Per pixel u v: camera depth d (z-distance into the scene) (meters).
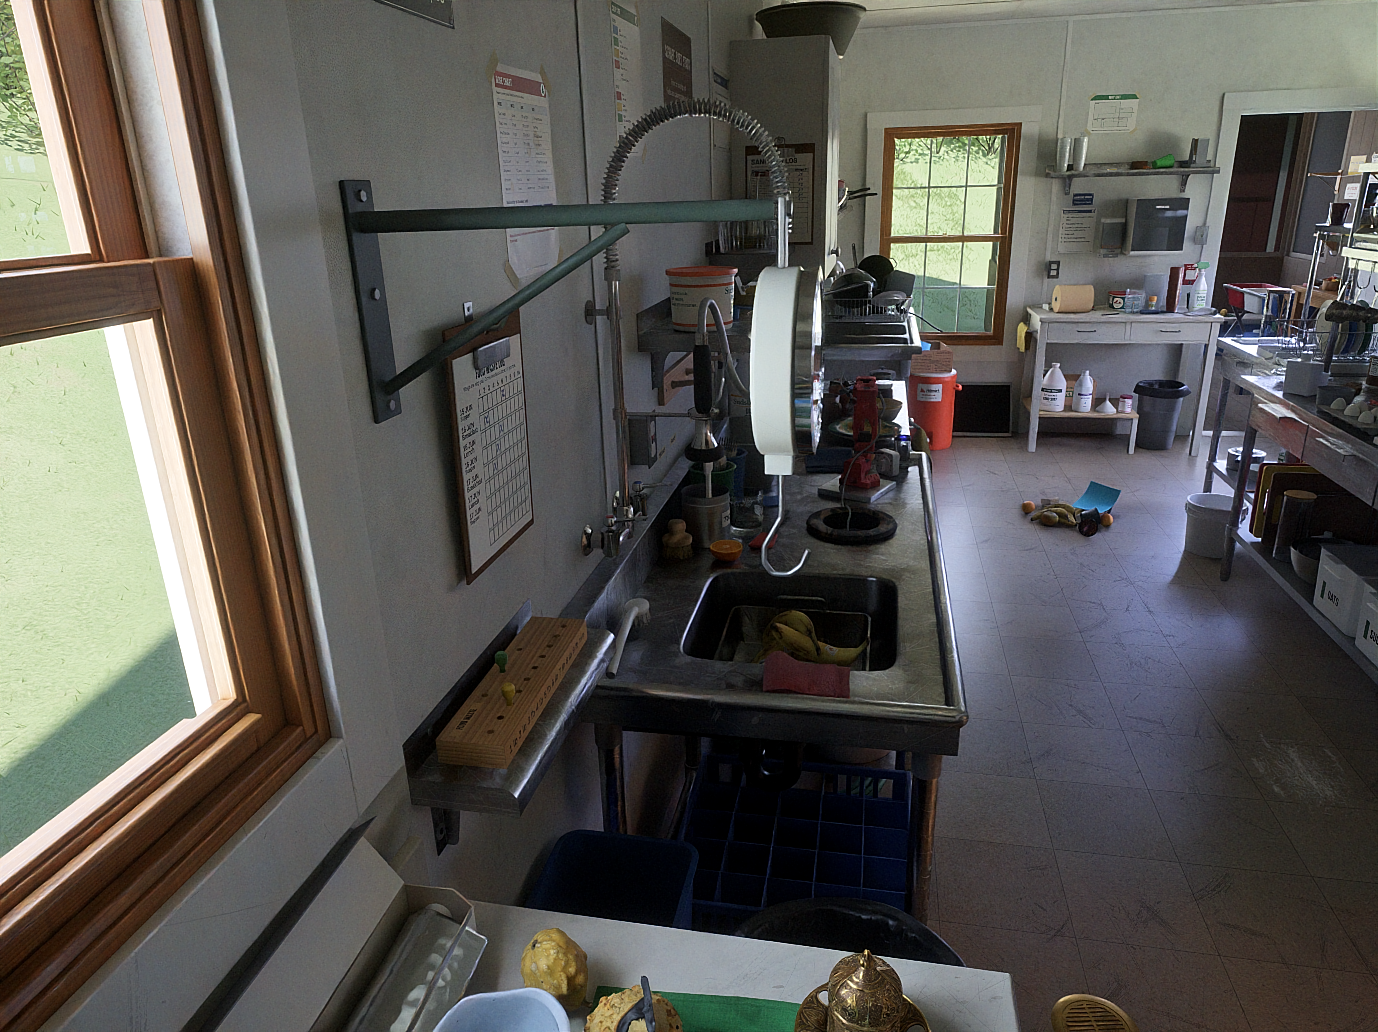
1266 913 2.140
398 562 1.007
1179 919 2.131
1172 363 5.999
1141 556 4.184
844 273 5.331
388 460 0.977
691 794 2.080
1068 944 2.072
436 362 0.950
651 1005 0.788
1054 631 3.514
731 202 0.928
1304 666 3.208
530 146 1.327
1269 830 2.411
